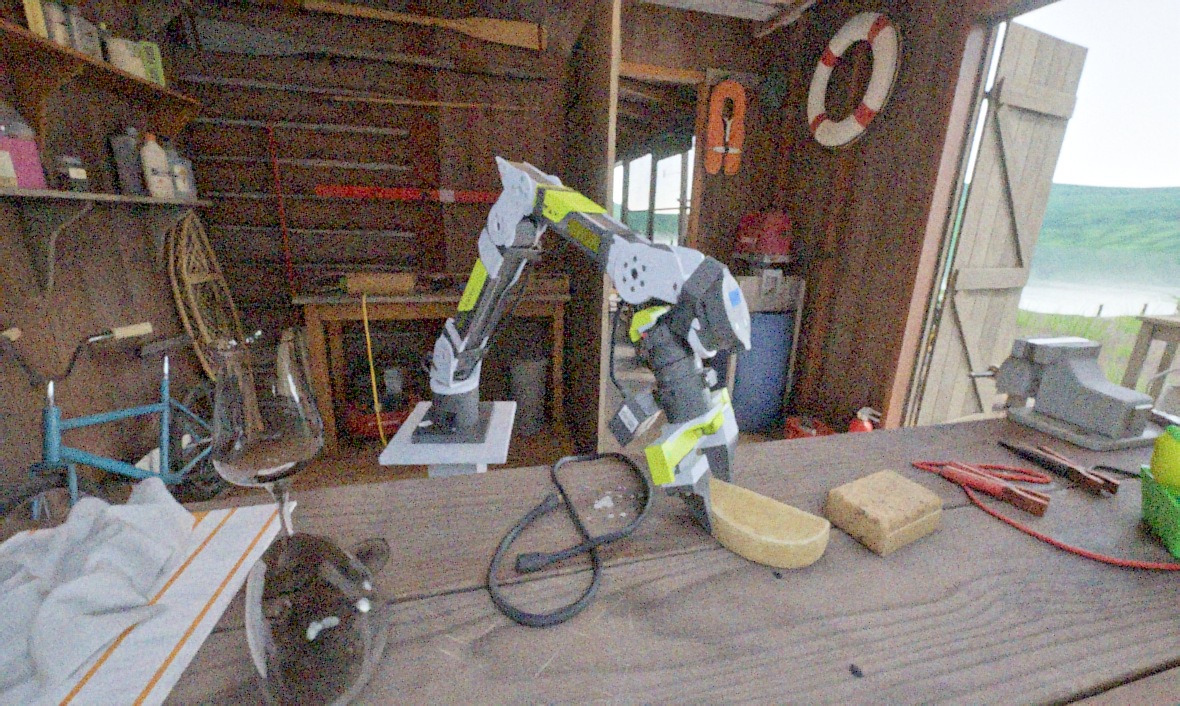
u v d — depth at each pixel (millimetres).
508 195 558
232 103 2222
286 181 2360
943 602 373
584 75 2124
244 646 315
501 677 300
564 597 365
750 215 2787
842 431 2614
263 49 2147
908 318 2098
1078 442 663
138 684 284
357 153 2411
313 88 2317
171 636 317
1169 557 435
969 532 462
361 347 2667
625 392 530
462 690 291
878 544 420
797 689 298
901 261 2209
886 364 2310
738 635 336
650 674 305
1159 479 454
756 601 368
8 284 1374
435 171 2516
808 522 419
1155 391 2707
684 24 2655
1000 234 2134
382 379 2506
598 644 325
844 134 2348
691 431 440
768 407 2803
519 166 578
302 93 2296
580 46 2187
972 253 2085
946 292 2092
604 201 1825
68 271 1571
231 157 2304
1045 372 732
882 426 2254
